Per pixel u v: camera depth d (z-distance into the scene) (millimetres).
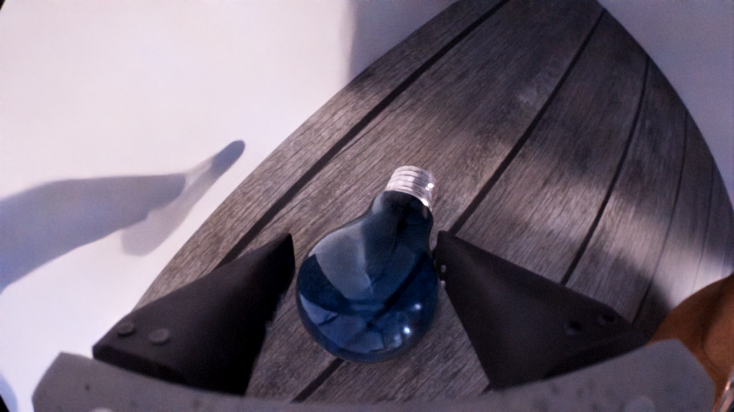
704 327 173
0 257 53
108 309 174
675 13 245
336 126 264
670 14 257
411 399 220
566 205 271
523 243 258
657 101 332
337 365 222
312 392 215
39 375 94
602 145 293
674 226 286
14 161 52
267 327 81
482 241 254
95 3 53
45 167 72
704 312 182
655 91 337
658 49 332
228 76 143
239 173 231
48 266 95
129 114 103
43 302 97
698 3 174
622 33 357
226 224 237
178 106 127
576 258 260
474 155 271
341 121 265
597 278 258
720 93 248
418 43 293
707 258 287
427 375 226
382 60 283
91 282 139
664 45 314
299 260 237
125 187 129
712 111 291
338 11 174
